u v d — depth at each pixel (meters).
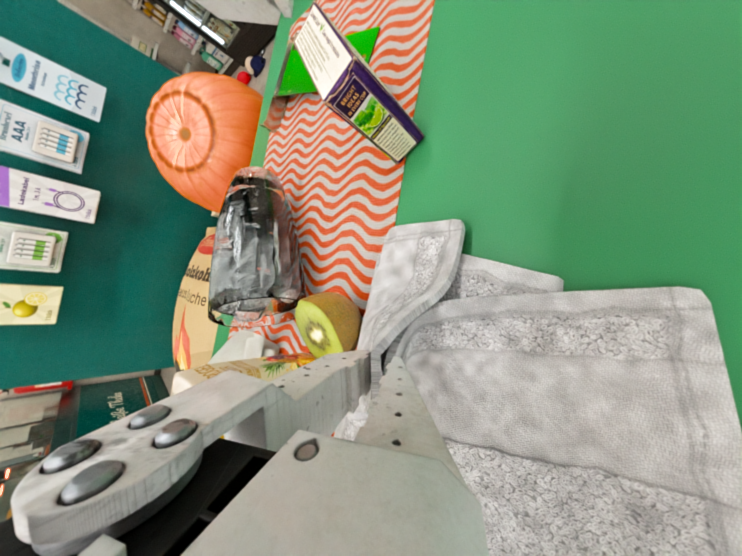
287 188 0.289
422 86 0.180
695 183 0.090
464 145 0.152
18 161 0.496
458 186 0.150
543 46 0.130
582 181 0.112
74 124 0.544
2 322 0.451
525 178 0.127
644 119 0.101
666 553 0.080
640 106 0.103
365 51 0.224
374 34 0.220
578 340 0.100
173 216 0.692
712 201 0.087
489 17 0.153
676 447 0.082
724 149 0.087
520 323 0.108
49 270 0.490
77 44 0.536
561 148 0.119
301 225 0.258
